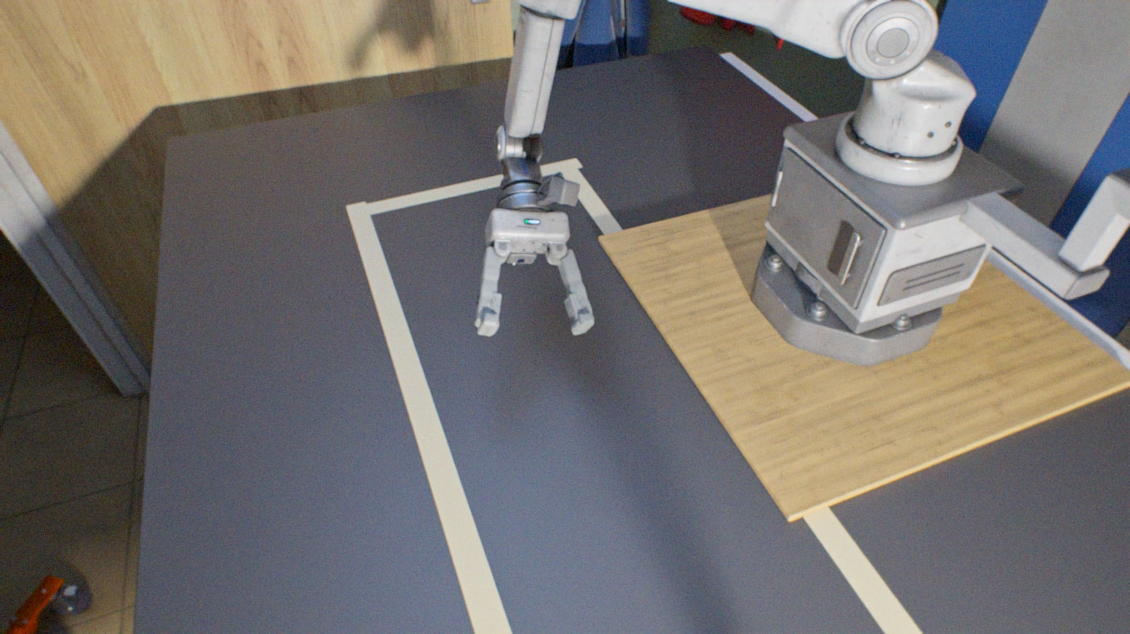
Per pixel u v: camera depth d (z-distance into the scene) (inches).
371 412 30.41
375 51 55.34
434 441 29.28
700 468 28.32
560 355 32.88
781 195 32.62
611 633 23.55
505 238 28.91
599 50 61.01
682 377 31.88
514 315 34.87
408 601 24.34
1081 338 33.14
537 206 29.39
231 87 53.84
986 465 28.43
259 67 53.49
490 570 25.16
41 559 59.65
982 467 28.36
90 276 62.61
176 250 38.67
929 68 25.41
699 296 35.30
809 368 31.74
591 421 30.05
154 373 32.05
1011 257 25.61
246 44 52.11
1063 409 30.08
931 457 28.23
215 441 29.29
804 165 30.41
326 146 46.84
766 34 76.51
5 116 50.42
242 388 31.40
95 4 47.52
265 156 45.91
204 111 54.43
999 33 73.72
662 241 38.61
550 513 26.83
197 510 26.93
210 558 25.50
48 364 76.03
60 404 71.98
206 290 36.24
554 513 26.83
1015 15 71.55
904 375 31.44
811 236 31.27
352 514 26.80
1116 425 29.90
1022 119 73.78
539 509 26.96
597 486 27.71
